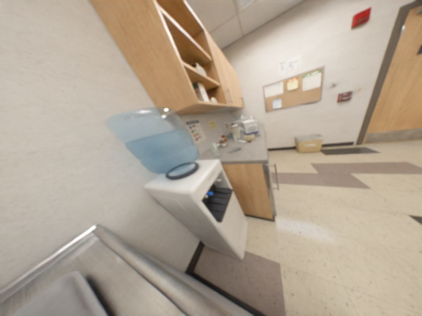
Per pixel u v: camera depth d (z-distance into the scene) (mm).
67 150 355
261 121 2168
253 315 469
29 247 281
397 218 765
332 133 1876
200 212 437
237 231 701
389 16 1110
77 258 265
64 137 353
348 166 1389
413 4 1033
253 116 2164
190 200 397
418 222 718
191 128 963
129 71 562
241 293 608
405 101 1392
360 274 575
